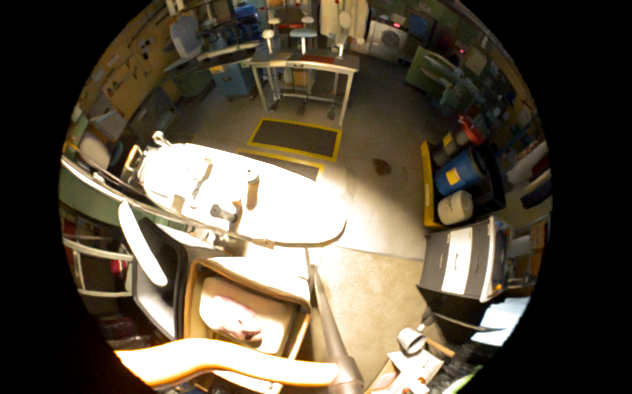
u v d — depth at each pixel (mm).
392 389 361
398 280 1175
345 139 1674
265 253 1304
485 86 860
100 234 434
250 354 101
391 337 955
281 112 1839
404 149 1637
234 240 1190
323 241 457
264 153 1632
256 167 486
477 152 746
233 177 529
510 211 550
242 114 1866
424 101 2038
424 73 1447
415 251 1255
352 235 1341
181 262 580
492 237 417
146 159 599
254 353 107
